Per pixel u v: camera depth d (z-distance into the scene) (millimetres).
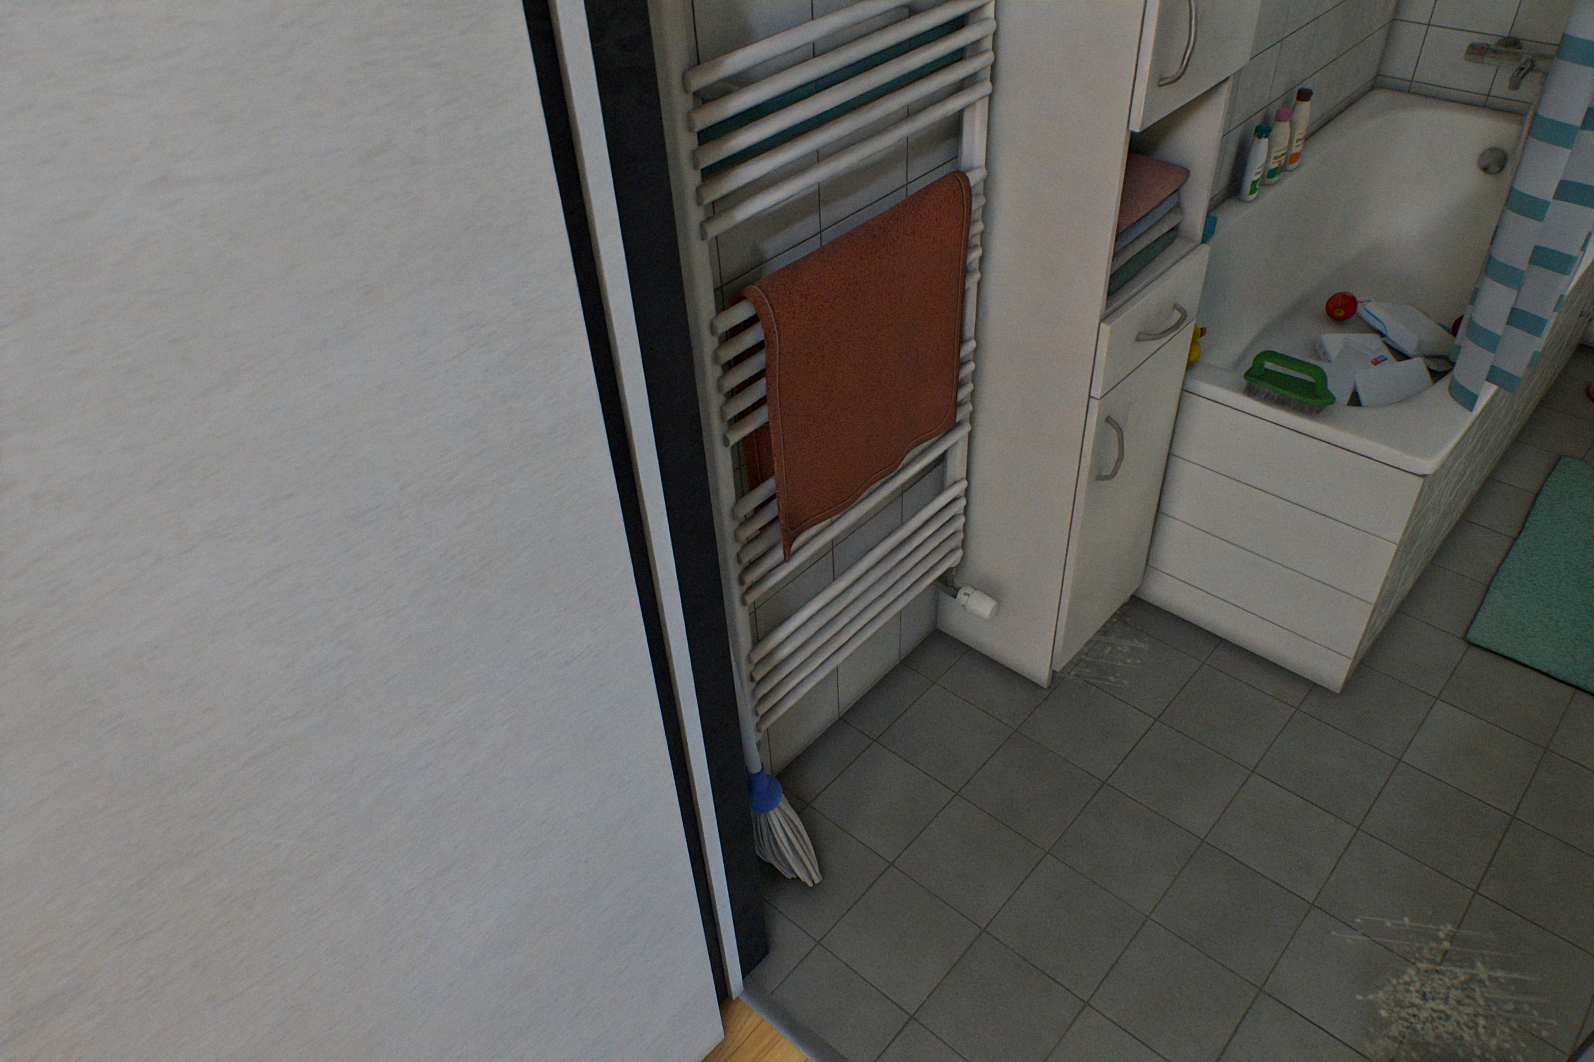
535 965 1309
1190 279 1925
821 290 1460
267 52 677
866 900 1971
